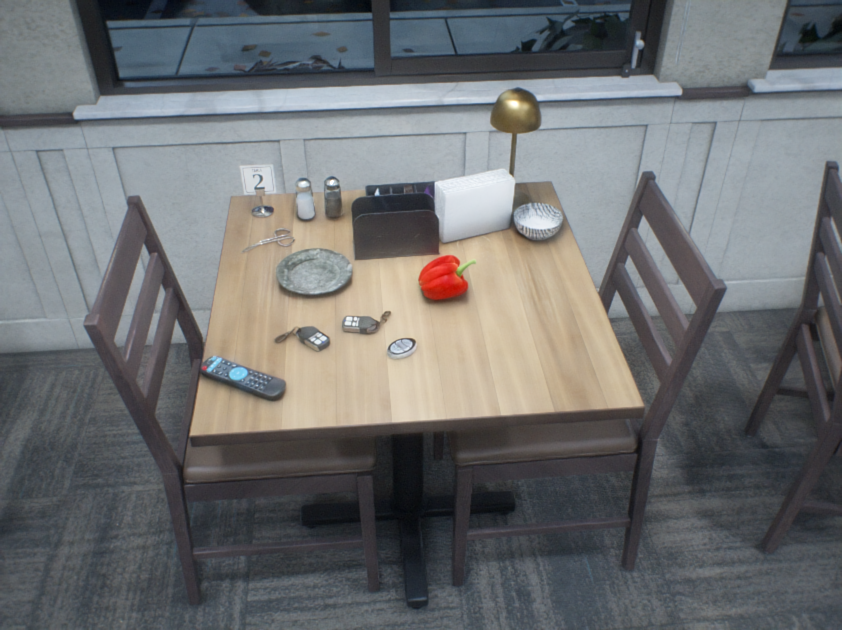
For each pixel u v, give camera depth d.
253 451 1.687
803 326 2.061
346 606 1.936
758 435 2.349
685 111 2.300
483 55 2.228
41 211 2.327
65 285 2.491
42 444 2.331
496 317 1.577
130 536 2.090
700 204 2.502
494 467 1.720
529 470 1.738
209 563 2.027
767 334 2.691
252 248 1.756
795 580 1.985
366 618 1.912
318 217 1.854
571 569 2.011
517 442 1.704
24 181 2.265
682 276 1.597
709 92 2.252
